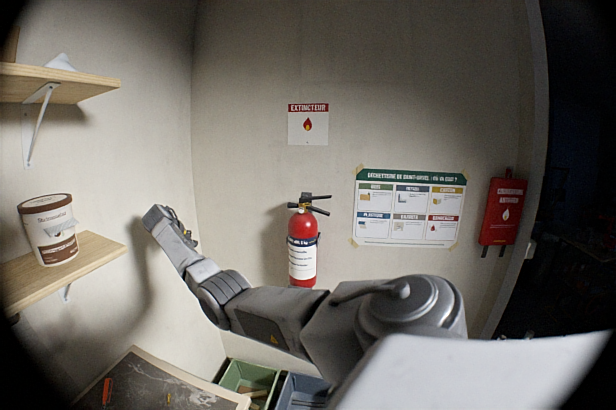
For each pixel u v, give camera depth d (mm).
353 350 171
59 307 320
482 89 646
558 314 1194
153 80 649
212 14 779
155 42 619
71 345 320
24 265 228
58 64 232
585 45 960
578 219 2779
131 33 513
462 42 630
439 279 175
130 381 386
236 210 907
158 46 637
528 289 1660
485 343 73
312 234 754
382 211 792
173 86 752
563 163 2735
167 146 761
